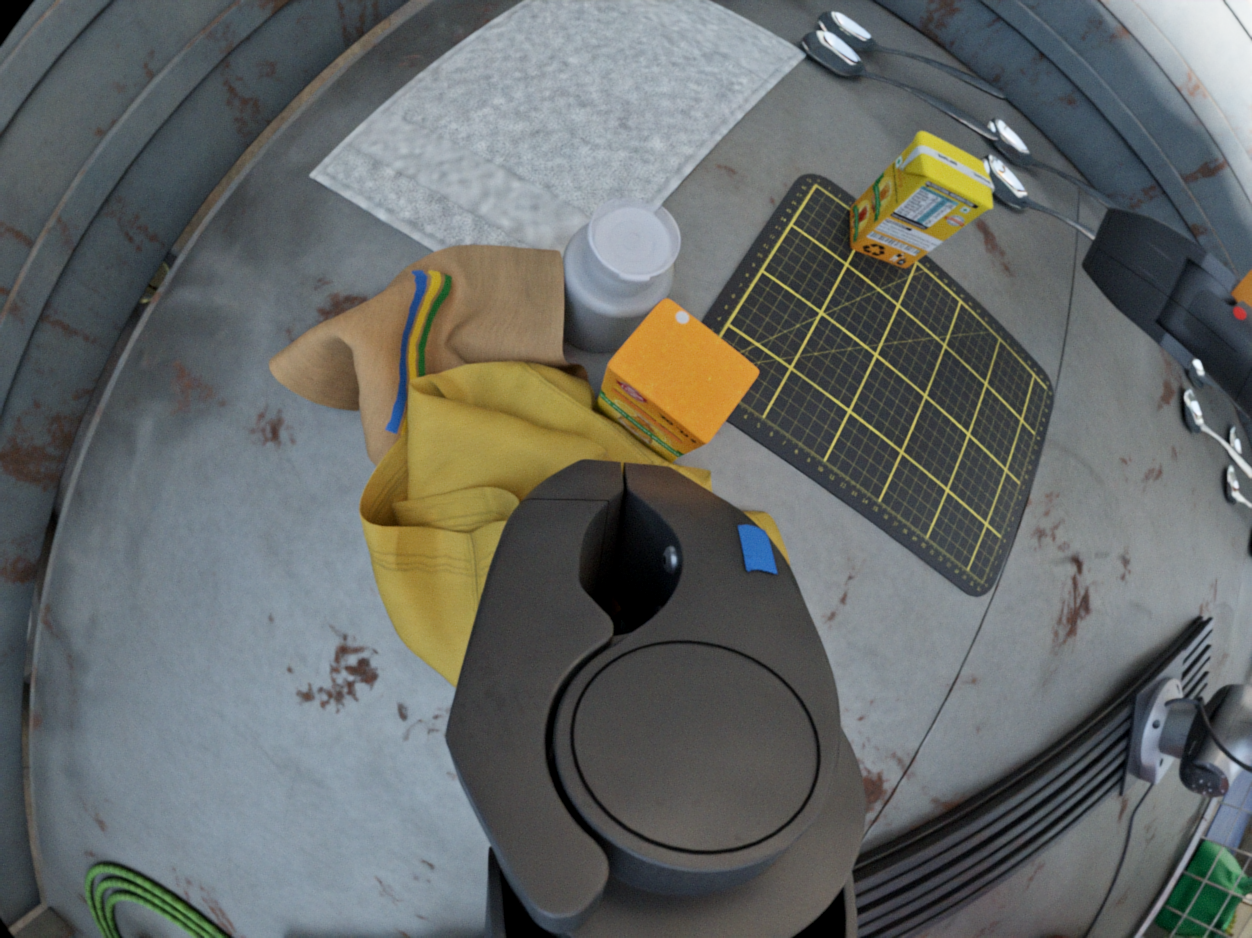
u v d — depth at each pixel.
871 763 0.317
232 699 0.254
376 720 0.271
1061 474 0.364
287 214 0.281
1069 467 0.366
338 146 0.285
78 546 0.234
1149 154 0.310
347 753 0.265
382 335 0.232
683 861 0.052
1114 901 0.372
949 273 0.357
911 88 0.330
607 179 0.313
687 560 0.104
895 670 0.324
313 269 0.282
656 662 0.080
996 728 0.337
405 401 0.250
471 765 0.059
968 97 0.392
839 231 0.338
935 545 0.332
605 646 0.084
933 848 0.290
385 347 0.234
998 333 0.357
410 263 0.293
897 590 0.328
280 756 0.256
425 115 0.296
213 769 0.245
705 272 0.322
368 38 0.656
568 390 0.263
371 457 0.250
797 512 0.320
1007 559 0.347
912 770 0.322
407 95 0.295
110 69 0.110
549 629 0.083
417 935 0.257
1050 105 0.364
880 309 0.338
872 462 0.327
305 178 0.284
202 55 0.167
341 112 0.290
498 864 0.066
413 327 0.259
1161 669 0.346
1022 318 0.368
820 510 0.322
